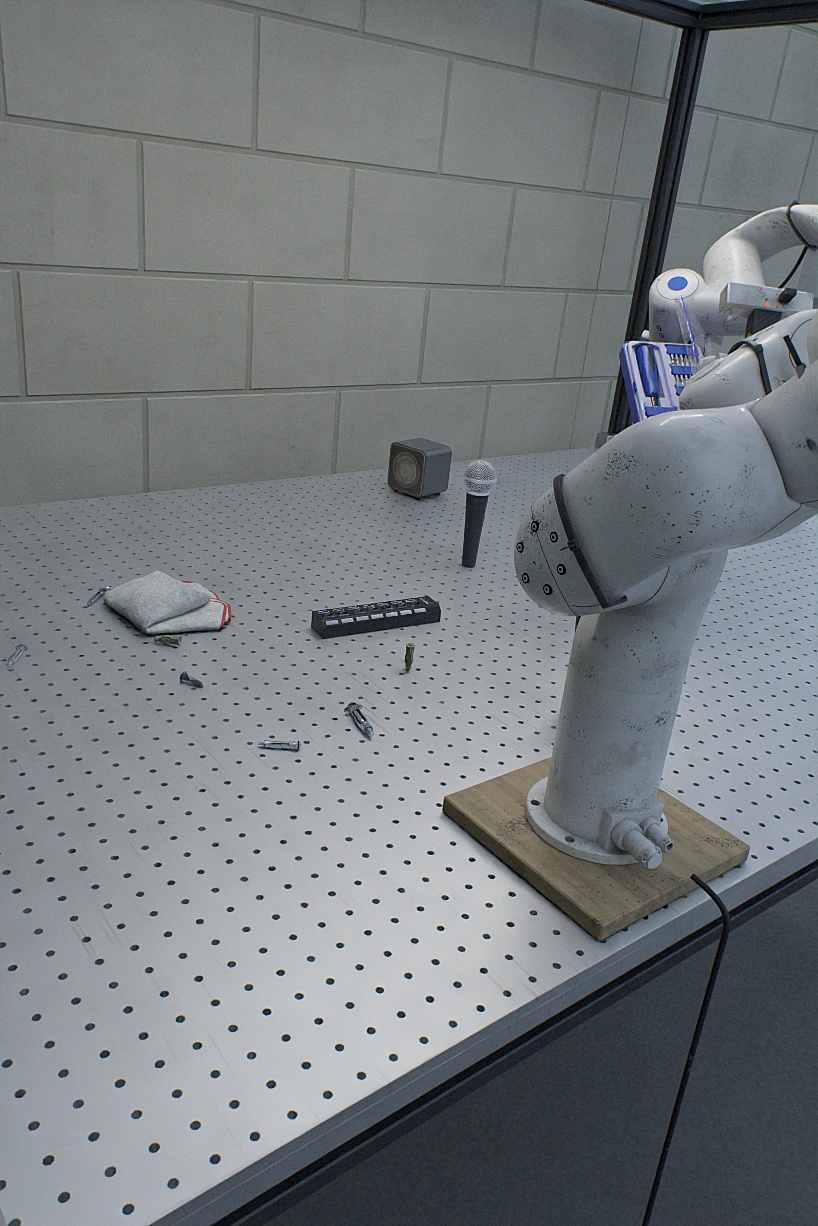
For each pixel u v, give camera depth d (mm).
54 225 1502
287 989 668
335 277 1828
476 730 1019
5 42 1379
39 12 1390
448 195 1913
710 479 577
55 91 1437
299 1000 660
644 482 600
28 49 1398
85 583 1272
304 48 1634
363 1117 606
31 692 1001
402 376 2009
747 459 589
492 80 1877
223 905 738
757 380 861
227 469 1842
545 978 702
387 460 2068
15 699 985
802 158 2524
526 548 702
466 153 1902
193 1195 530
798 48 2360
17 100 1413
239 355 1769
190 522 1534
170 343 1682
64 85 1442
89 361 1610
